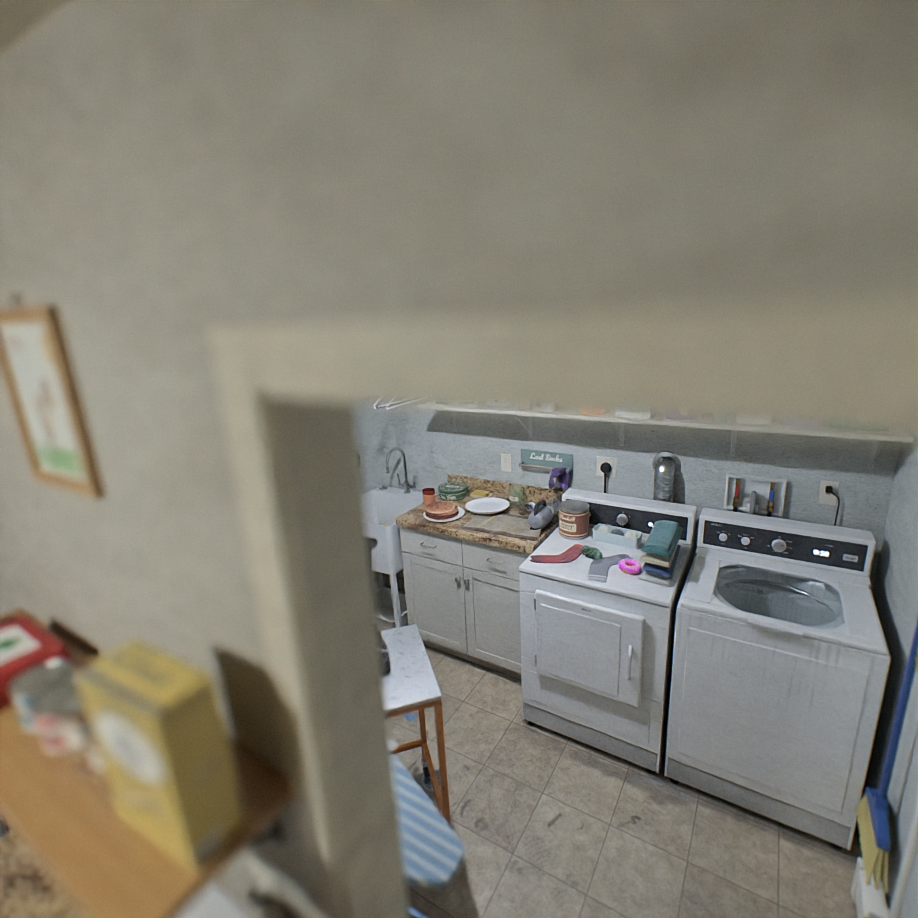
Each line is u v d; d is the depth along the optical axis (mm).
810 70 263
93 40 554
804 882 1895
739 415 309
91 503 871
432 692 1798
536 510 2753
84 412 796
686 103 294
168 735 577
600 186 329
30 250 751
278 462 574
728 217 298
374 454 3841
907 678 1553
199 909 804
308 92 427
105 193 616
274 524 587
